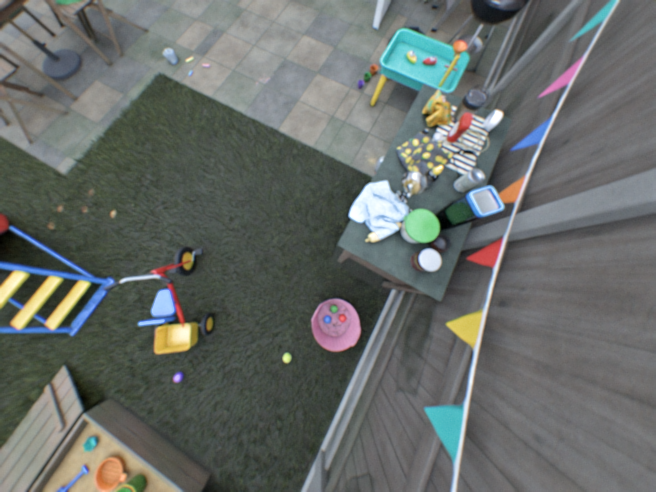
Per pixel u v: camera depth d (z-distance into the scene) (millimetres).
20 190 2063
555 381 520
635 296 465
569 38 1214
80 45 2515
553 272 657
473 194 795
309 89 2349
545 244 730
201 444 1563
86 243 1928
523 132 1215
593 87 886
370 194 1065
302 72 2408
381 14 2432
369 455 1061
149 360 1689
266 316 1777
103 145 2132
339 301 1741
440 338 1000
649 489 340
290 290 1828
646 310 439
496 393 636
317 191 2052
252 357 1702
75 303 1679
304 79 2384
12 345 1728
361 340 1699
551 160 901
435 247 959
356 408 1453
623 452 381
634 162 598
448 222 910
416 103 1211
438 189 1081
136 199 2037
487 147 1140
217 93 2339
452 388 766
